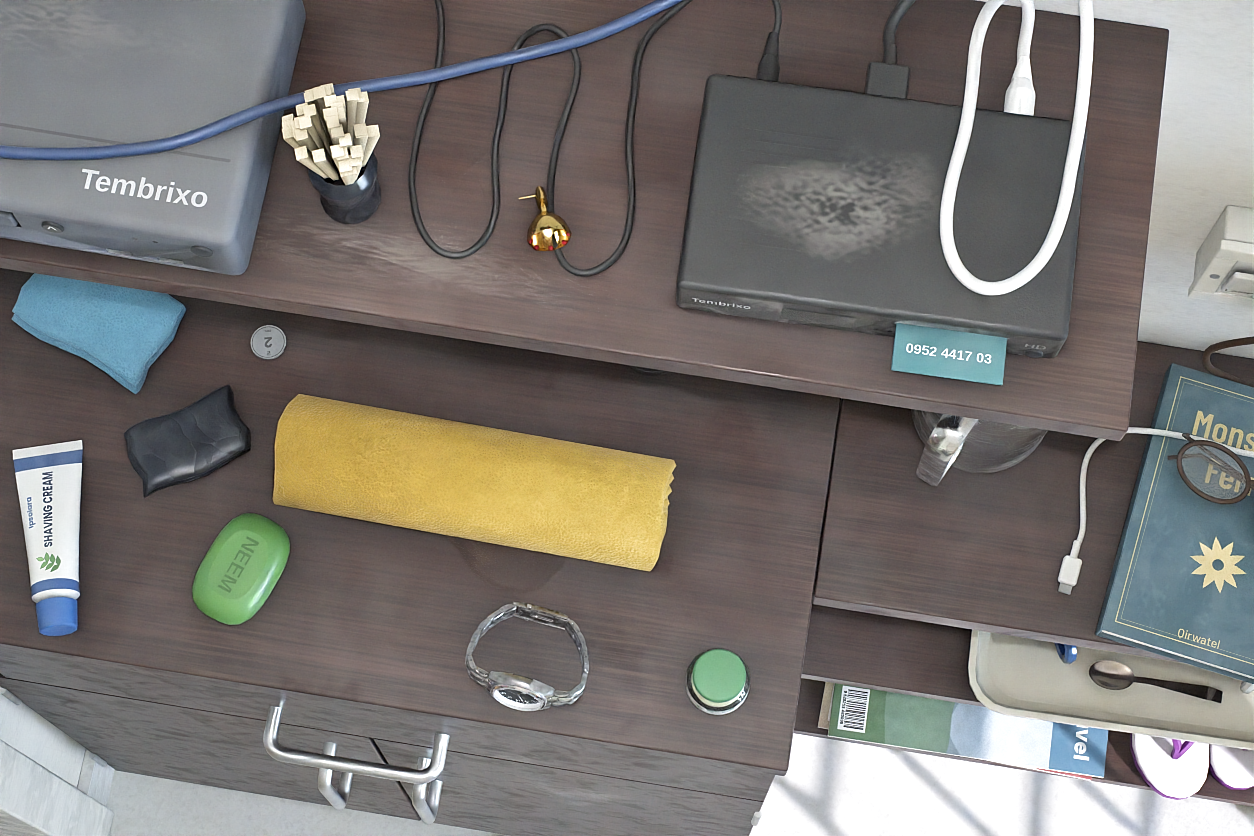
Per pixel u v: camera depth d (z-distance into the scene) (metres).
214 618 1.590
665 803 1.835
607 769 1.713
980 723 2.191
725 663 1.560
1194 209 1.441
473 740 1.683
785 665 1.596
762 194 1.162
